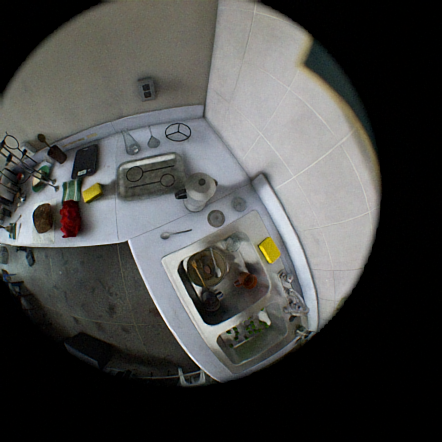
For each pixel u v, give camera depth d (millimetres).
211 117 705
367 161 95
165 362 688
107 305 1017
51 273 1082
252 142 501
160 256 484
